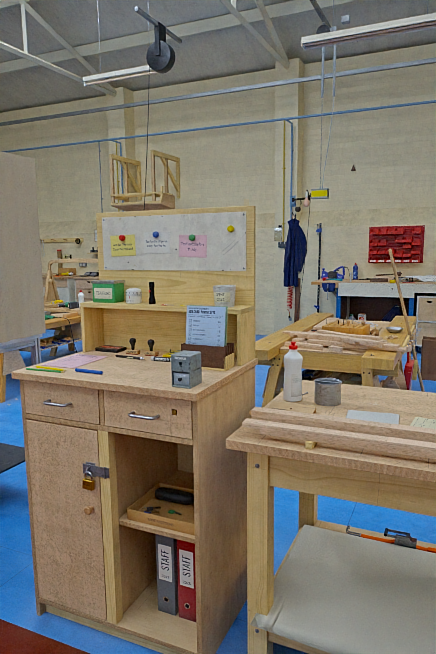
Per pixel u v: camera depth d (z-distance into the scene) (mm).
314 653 1625
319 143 7692
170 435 1598
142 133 8888
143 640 1811
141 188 9057
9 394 5002
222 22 6883
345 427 1523
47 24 7134
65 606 1911
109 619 1823
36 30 7628
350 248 7442
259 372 5754
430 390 4962
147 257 2094
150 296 2010
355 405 1889
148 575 2017
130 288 2057
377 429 1484
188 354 1569
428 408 1844
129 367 1850
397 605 1702
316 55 7481
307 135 7747
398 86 7141
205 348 1791
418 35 6858
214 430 1668
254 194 8224
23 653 1793
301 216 7874
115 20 7225
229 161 8315
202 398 1572
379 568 1898
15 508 2797
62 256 9626
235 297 1961
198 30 7036
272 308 8068
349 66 7363
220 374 1732
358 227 7352
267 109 7937
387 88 7202
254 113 8030
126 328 2190
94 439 1727
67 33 7616
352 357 3632
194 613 1817
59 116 8714
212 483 1677
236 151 8241
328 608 1693
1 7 6990
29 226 2713
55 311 5770
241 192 8309
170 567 1830
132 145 8910
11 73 8817
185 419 1567
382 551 2004
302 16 6752
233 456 1832
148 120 8804
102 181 9369
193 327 1825
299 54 7501
